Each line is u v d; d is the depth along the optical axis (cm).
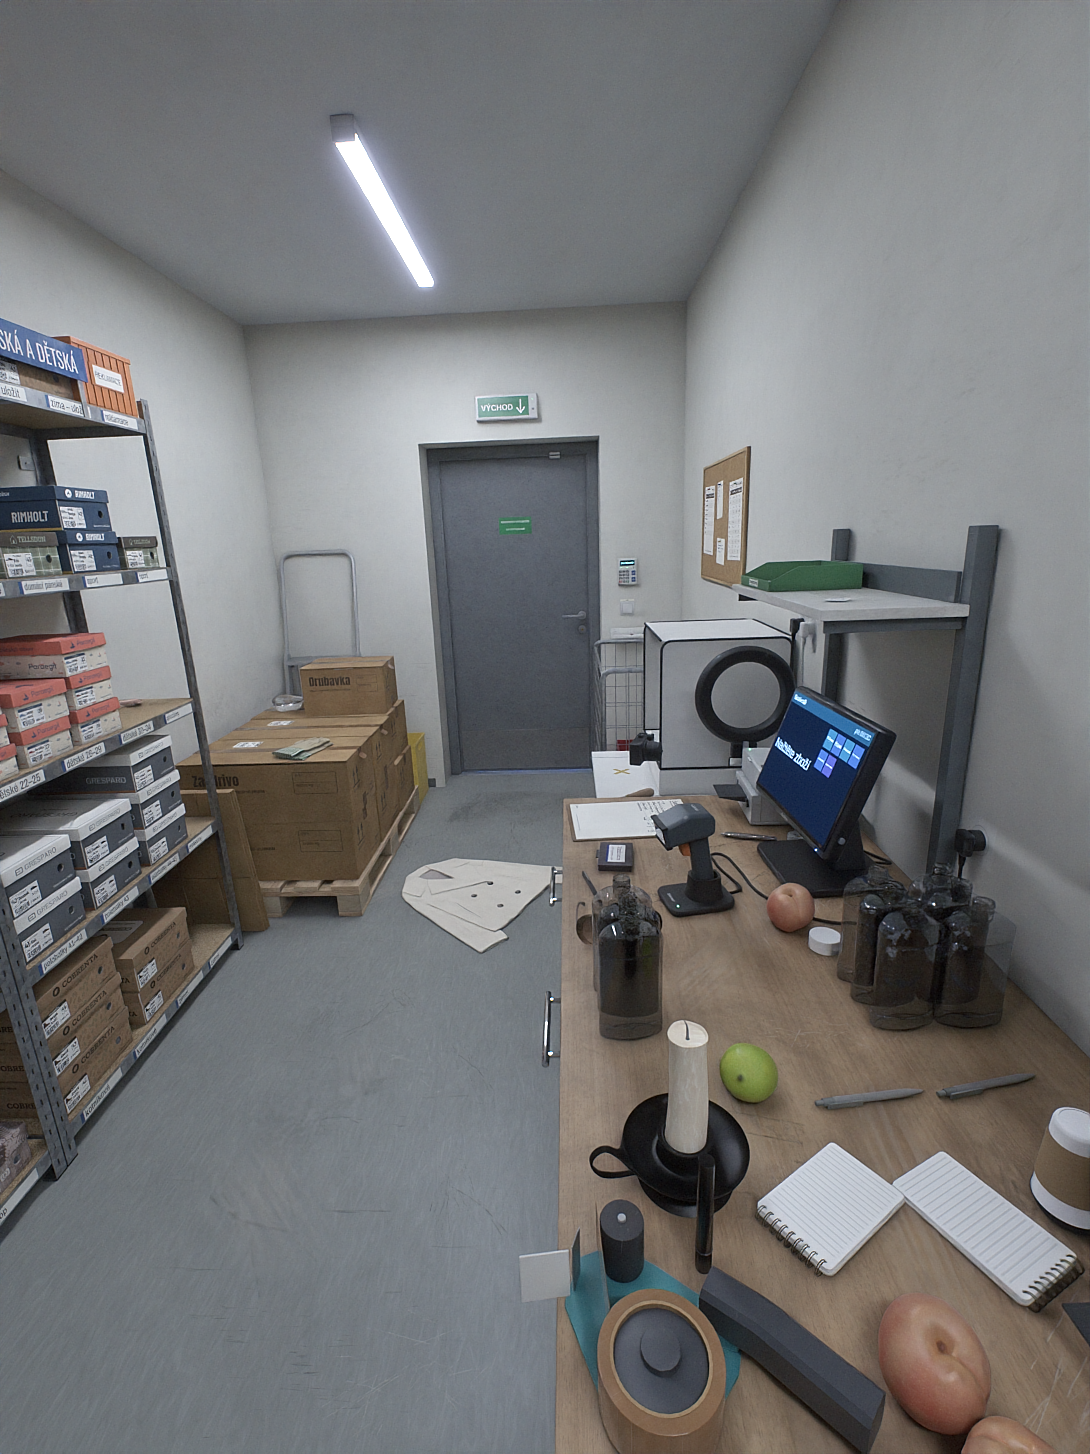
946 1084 85.2
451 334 368.1
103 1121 190.6
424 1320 138.8
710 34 167.1
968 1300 61.5
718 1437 51.7
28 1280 149.5
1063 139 89.4
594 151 216.1
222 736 337.9
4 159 207.6
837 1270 63.9
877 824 149.8
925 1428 52.9
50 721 177.4
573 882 138.4
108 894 197.7
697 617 353.2
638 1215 64.5
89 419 192.4
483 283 324.0
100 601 252.5
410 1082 200.0
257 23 157.8
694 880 126.2
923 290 124.9
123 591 265.7
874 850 146.8
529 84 182.9
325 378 376.3
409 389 376.2
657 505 387.7
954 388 115.8
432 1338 135.6
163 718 223.4
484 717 451.6
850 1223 67.7
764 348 223.8
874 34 141.2
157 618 287.2
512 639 436.9
